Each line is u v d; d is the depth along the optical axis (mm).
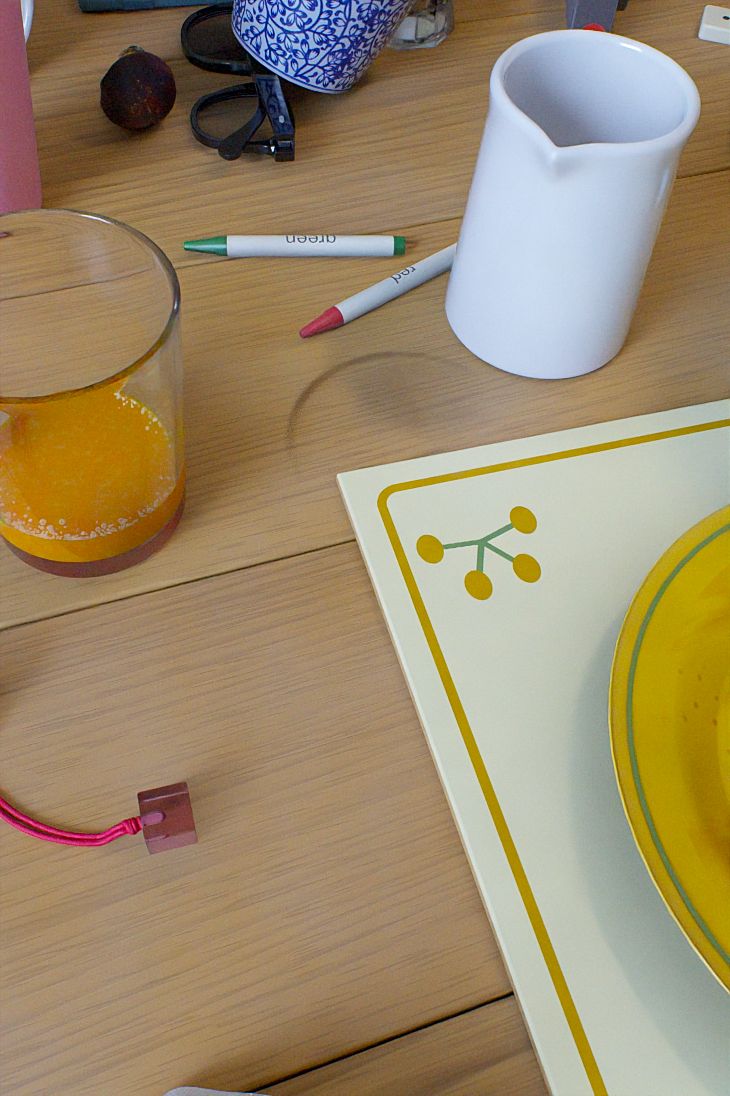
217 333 399
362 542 340
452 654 318
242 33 467
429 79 508
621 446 371
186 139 468
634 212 337
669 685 298
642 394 394
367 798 295
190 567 336
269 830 288
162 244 426
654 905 278
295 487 358
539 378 393
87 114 475
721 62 533
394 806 294
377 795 296
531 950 269
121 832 278
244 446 367
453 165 469
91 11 522
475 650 319
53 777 293
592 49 354
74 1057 253
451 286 398
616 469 365
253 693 312
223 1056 255
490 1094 254
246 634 323
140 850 283
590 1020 260
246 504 352
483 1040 261
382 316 410
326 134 477
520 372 391
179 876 279
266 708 309
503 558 340
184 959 267
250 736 304
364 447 370
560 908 276
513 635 323
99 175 450
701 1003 264
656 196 338
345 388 386
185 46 503
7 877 277
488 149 344
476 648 320
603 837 288
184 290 411
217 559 339
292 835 288
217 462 362
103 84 444
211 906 275
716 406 385
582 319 370
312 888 280
